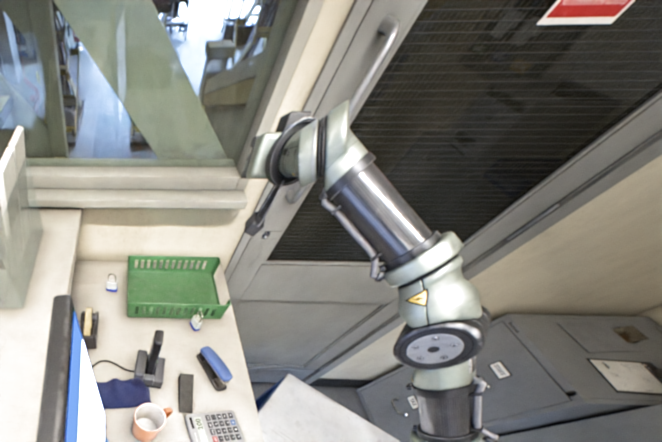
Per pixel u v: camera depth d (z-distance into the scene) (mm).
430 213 792
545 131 620
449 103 587
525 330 1024
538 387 980
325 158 289
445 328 301
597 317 1049
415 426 415
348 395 1699
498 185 720
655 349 974
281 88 561
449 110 597
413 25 499
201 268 900
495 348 1095
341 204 310
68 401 213
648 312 1055
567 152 652
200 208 734
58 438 187
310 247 900
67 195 738
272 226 828
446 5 478
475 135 632
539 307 1068
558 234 808
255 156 375
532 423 1056
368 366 1513
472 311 290
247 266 962
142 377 667
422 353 329
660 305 1031
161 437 647
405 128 627
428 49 523
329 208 319
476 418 349
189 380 691
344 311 1152
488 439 353
